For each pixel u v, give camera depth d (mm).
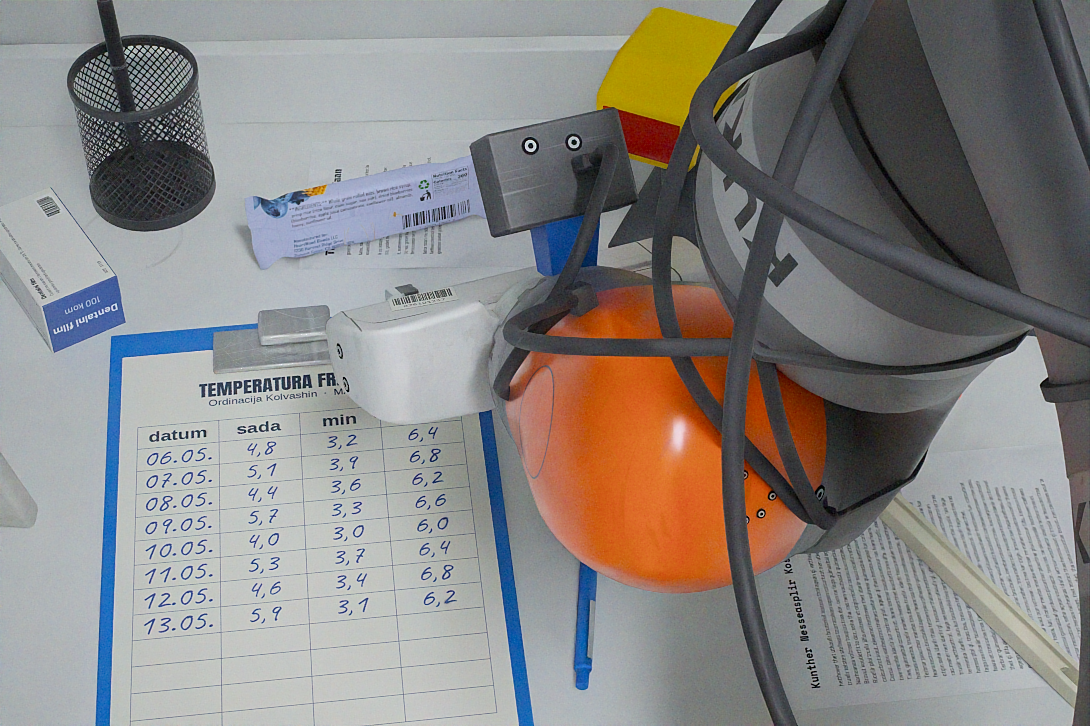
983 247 680
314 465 1207
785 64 712
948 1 548
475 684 1098
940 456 1214
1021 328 721
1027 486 1197
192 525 1176
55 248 1286
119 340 1282
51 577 1156
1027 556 1161
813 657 1114
